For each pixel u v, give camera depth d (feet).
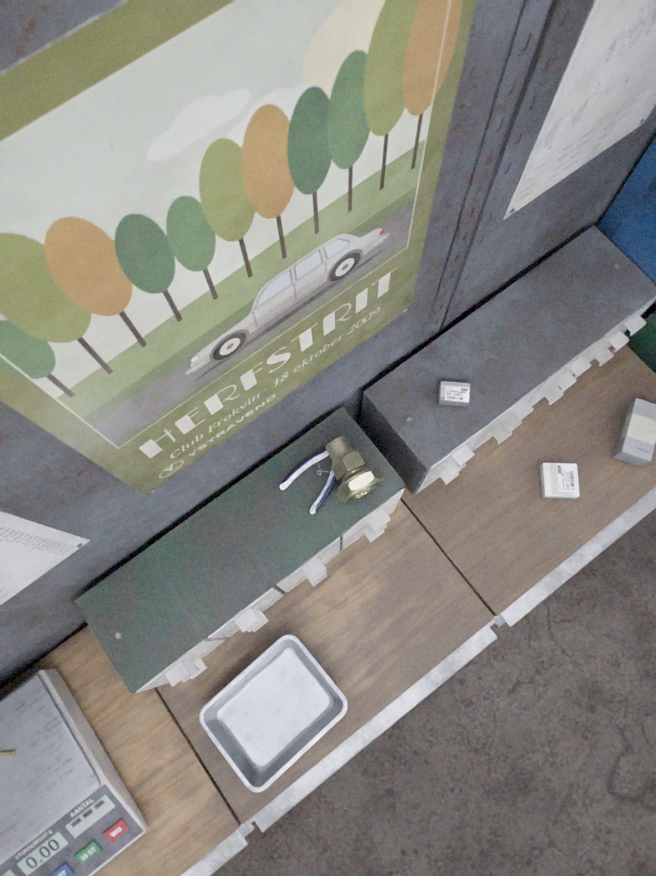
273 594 3.651
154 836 3.730
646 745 6.218
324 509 3.520
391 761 6.249
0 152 1.129
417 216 2.399
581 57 2.207
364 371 3.572
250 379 2.639
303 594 4.095
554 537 4.147
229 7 1.186
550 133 2.555
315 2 1.301
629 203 3.798
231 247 1.804
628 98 2.776
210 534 3.501
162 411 2.362
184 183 1.481
